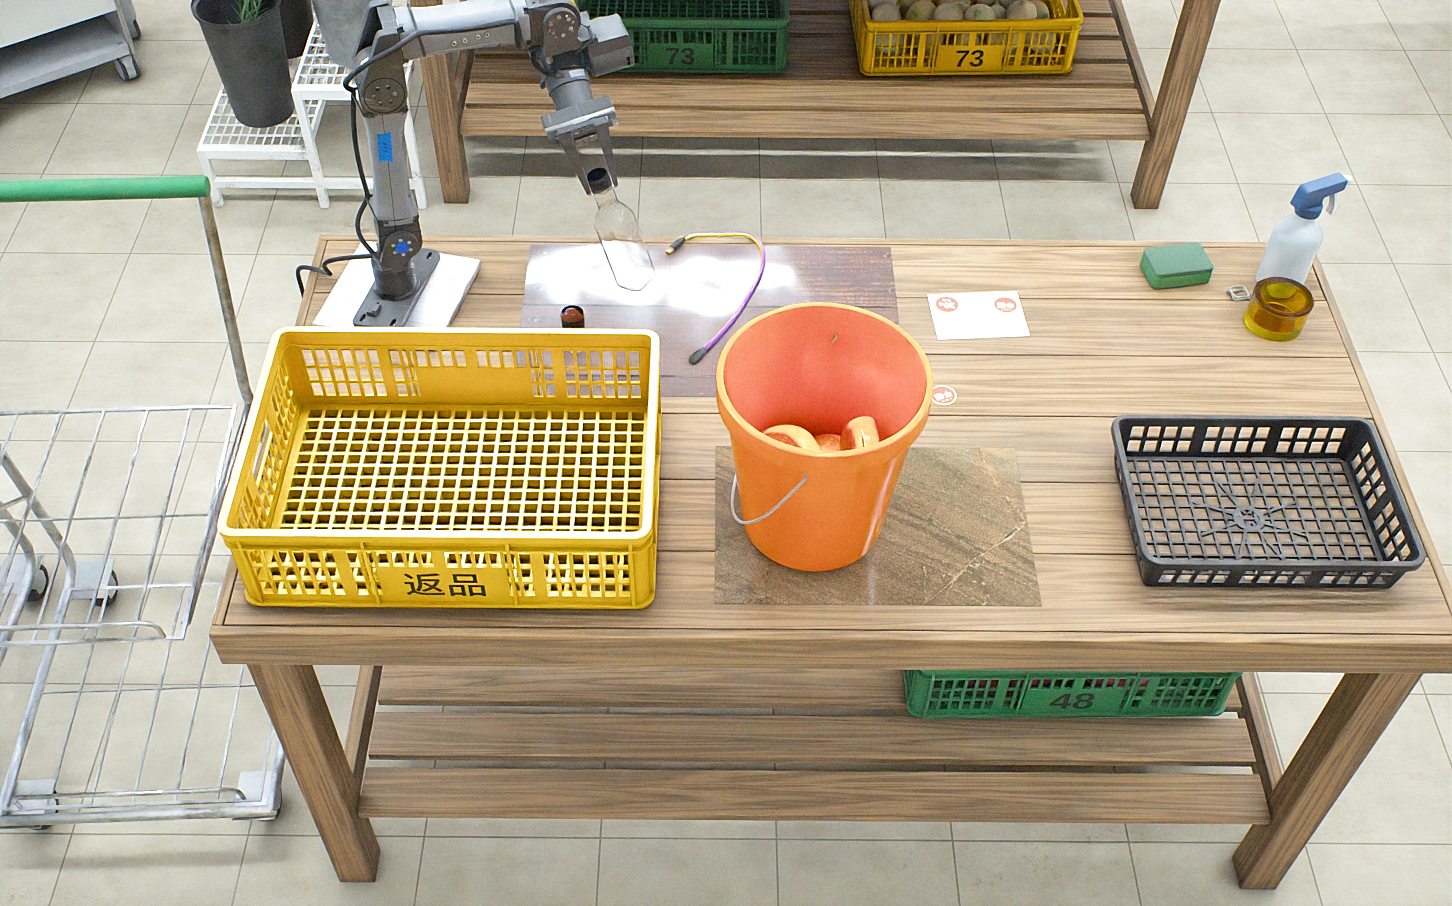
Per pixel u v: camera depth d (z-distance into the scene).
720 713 2.646
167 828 2.492
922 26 3.483
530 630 1.847
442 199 3.603
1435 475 3.030
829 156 3.725
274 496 1.959
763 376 1.887
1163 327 2.218
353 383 2.130
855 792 2.313
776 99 3.533
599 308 2.237
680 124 3.465
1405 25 4.135
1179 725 2.397
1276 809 2.276
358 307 2.216
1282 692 2.682
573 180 3.655
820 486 1.736
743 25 3.496
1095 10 3.798
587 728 2.387
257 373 3.205
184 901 2.406
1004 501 1.989
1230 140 3.778
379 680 2.526
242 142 3.749
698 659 1.877
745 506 1.877
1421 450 3.076
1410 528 1.874
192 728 2.620
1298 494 1.997
